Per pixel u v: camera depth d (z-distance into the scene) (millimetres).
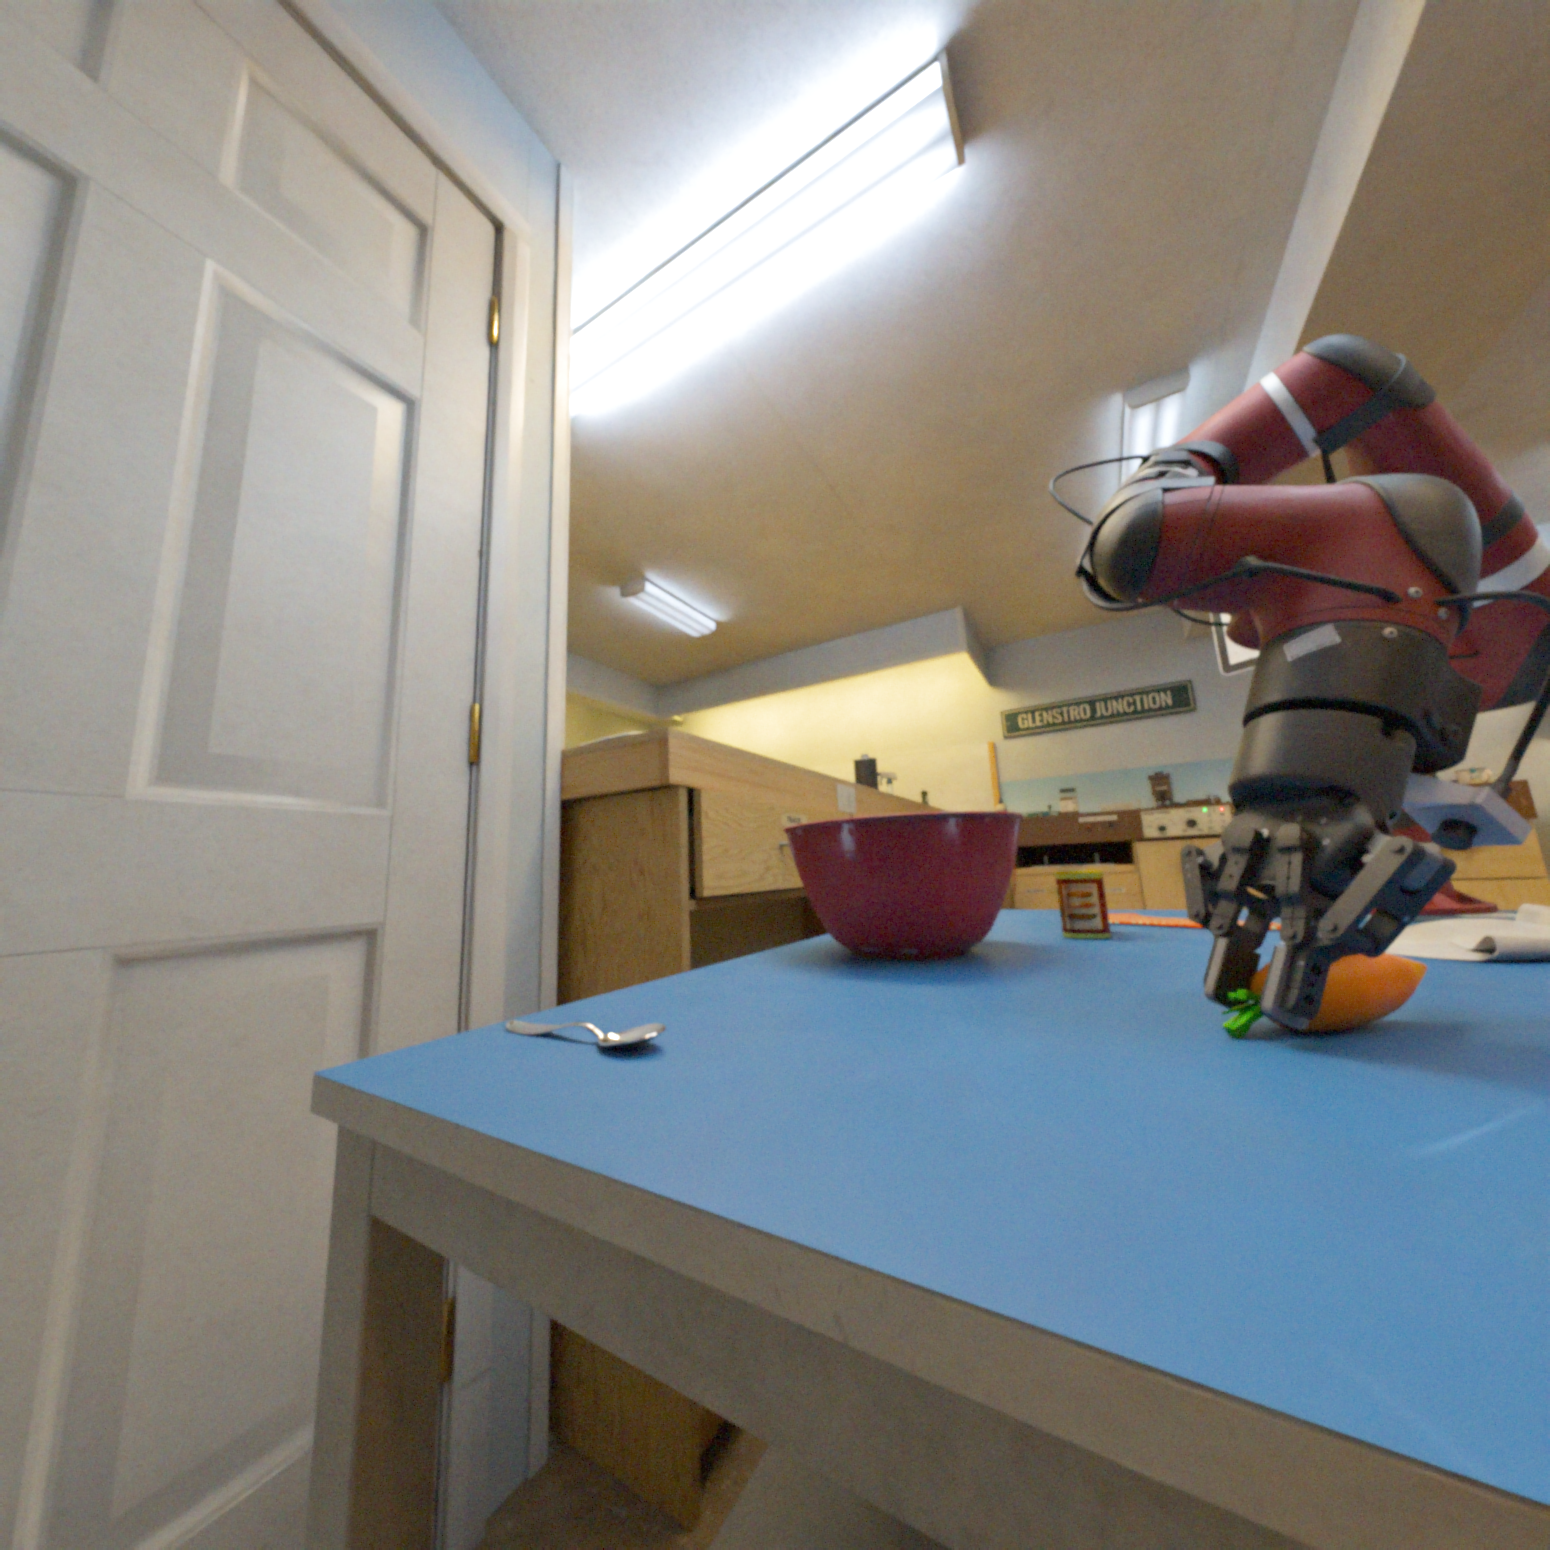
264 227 703
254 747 635
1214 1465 106
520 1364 801
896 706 4236
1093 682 3574
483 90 1028
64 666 520
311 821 669
